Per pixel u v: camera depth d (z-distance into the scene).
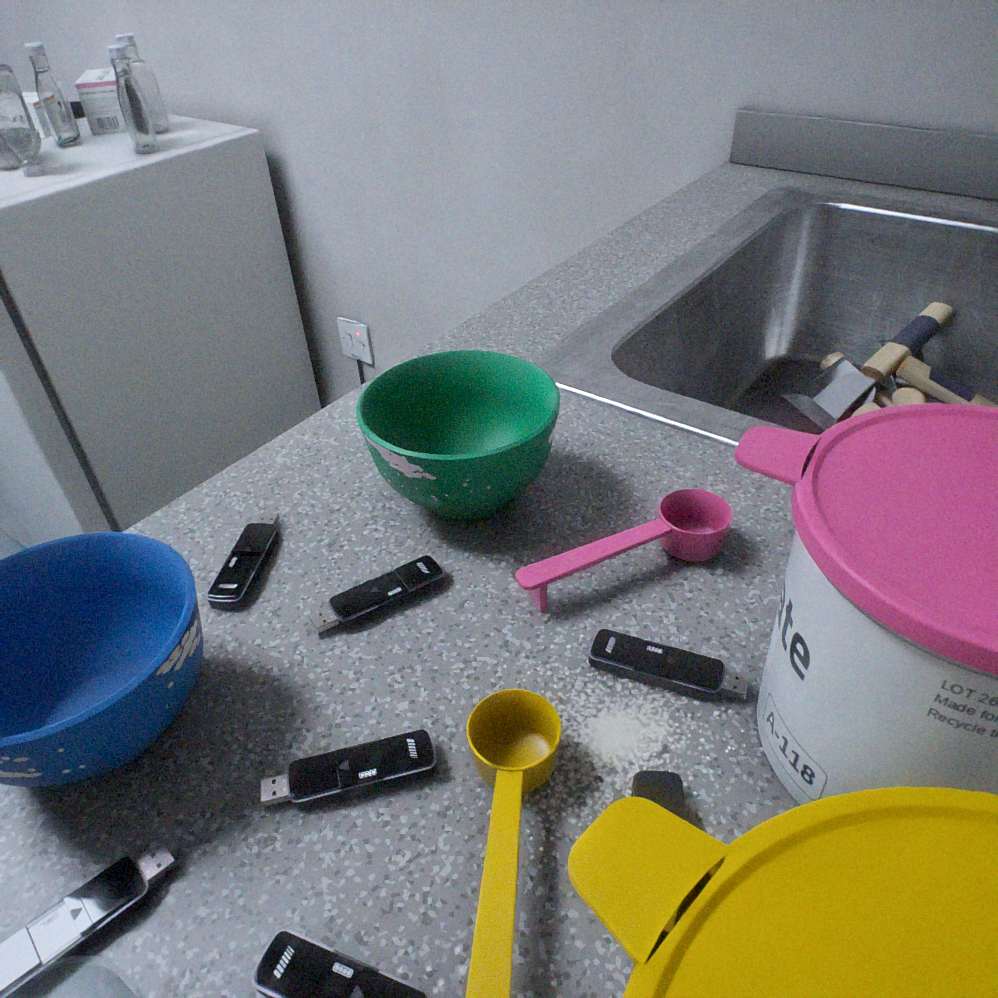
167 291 1.368
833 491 0.258
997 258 0.754
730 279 0.745
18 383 1.220
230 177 1.389
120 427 1.388
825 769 0.279
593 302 0.664
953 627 0.209
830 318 0.877
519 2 1.017
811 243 0.844
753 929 0.151
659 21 0.925
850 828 0.166
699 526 0.430
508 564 0.417
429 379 0.469
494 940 0.249
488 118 1.138
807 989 0.142
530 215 1.184
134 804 0.317
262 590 0.410
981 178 0.806
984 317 0.785
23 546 1.842
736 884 0.157
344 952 0.269
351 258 1.486
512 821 0.280
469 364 0.468
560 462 0.487
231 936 0.275
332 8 1.203
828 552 0.234
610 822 0.167
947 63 0.781
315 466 0.495
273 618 0.394
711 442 0.496
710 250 0.735
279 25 1.286
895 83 0.816
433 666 0.365
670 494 0.419
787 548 0.417
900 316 0.832
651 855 0.161
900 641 0.225
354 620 0.383
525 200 1.175
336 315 1.609
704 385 0.774
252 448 1.652
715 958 0.147
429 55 1.142
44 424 1.276
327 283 1.571
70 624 0.359
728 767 0.318
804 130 0.883
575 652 0.368
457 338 0.624
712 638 0.371
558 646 0.371
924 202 0.815
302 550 0.433
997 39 0.748
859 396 0.764
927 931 0.149
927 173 0.832
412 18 1.126
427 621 0.388
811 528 0.243
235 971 0.266
